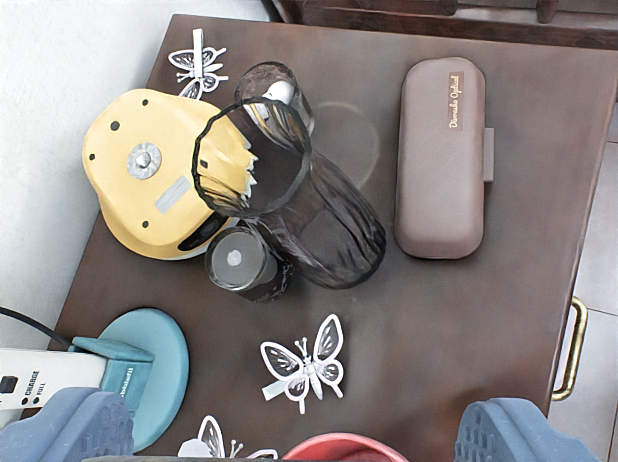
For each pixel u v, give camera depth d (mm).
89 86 558
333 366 450
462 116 416
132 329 493
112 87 588
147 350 482
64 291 588
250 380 468
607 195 983
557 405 923
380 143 488
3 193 494
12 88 480
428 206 406
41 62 501
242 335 480
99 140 480
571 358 471
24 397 363
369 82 507
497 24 708
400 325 442
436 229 400
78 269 551
